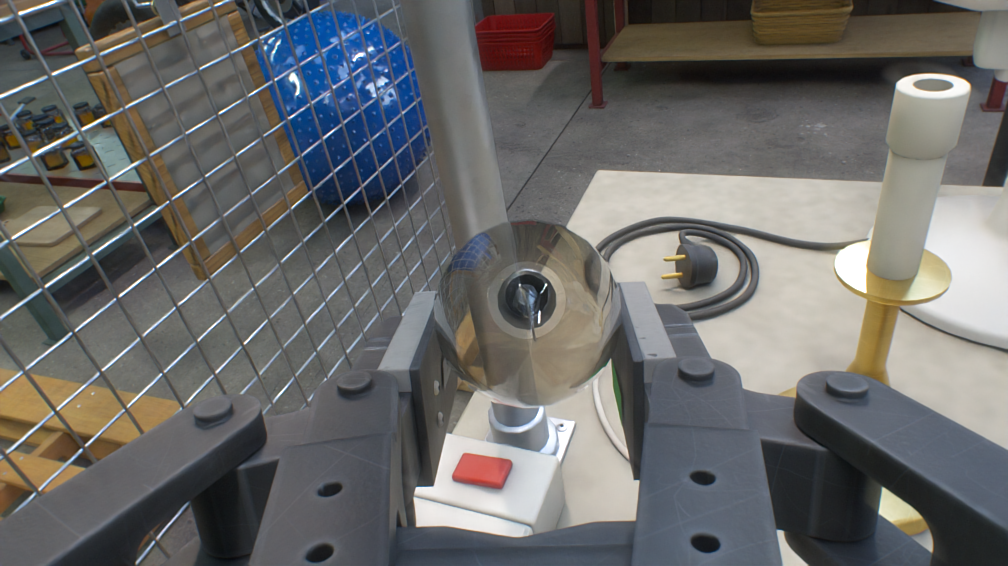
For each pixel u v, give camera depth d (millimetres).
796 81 2846
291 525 63
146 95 652
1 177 2759
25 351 2010
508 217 2256
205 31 721
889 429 79
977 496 68
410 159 2282
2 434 1693
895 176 311
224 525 91
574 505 435
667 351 104
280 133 835
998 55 461
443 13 291
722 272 612
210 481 85
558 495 419
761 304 569
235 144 771
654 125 2686
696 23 3032
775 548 56
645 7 3344
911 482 73
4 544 70
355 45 2092
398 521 75
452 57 302
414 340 114
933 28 2574
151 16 2262
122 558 74
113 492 77
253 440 91
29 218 2266
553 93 3125
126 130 646
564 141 2682
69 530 71
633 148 2546
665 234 675
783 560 386
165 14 665
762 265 612
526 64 3423
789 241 627
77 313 2142
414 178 2598
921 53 2413
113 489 78
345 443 75
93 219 2227
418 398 106
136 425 673
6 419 1738
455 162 332
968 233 549
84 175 2601
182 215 711
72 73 4729
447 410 129
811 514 89
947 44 2426
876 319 360
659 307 130
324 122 2052
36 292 573
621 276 628
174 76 690
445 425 126
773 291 580
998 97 2365
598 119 2811
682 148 2489
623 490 439
